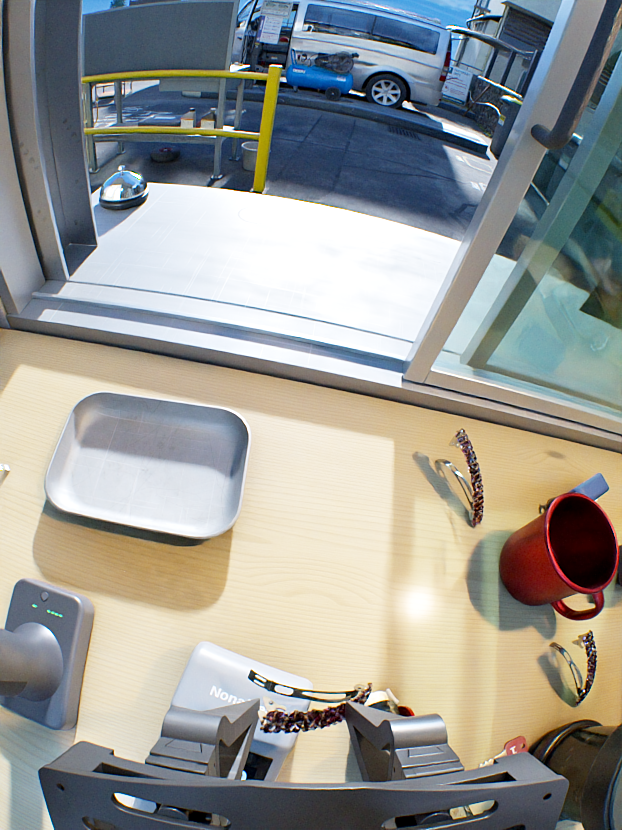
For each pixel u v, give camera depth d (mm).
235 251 485
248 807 62
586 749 177
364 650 271
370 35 4200
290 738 185
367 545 322
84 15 1356
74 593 240
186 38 1658
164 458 329
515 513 363
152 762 80
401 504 349
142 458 324
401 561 318
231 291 438
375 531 330
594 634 297
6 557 247
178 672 237
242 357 390
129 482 310
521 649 284
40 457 304
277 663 255
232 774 112
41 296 380
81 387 354
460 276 294
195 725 102
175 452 334
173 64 1814
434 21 4055
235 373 398
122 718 205
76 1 180
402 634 282
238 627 266
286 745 182
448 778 80
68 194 385
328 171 2976
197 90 2035
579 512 303
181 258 461
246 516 317
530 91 175
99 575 263
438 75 4617
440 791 65
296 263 490
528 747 229
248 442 332
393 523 337
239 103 2437
